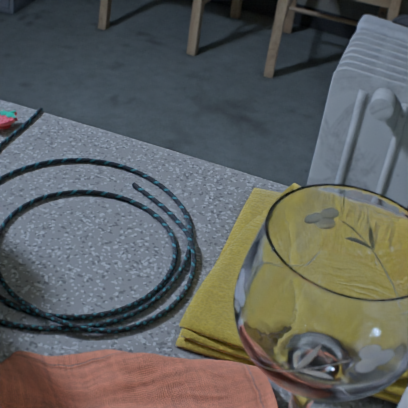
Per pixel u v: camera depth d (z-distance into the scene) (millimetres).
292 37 3136
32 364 416
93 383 423
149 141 2319
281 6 2614
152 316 474
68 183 579
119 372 426
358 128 1586
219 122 2469
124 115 2424
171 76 2688
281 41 3083
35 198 552
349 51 1618
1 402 365
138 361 432
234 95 2635
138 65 2725
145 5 3210
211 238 550
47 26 2917
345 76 1528
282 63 2907
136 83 2611
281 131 2479
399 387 439
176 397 420
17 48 2729
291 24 3132
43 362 428
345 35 3217
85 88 2537
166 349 458
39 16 2991
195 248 539
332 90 1557
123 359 433
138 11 3144
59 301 477
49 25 2927
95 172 596
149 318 472
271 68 2764
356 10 3136
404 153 1581
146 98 2533
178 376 428
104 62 2712
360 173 1646
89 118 2382
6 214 539
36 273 494
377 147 1596
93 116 2395
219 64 2820
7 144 611
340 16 3174
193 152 2303
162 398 419
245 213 564
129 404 413
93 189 577
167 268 517
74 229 536
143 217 558
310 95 2720
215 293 486
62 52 2740
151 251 529
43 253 511
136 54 2798
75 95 2490
